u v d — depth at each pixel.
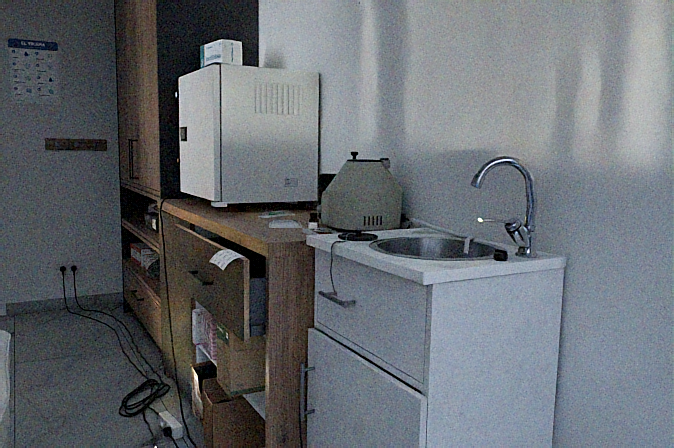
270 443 1.683
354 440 1.450
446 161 1.743
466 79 1.649
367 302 1.401
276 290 1.632
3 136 3.842
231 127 2.247
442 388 1.222
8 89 3.823
